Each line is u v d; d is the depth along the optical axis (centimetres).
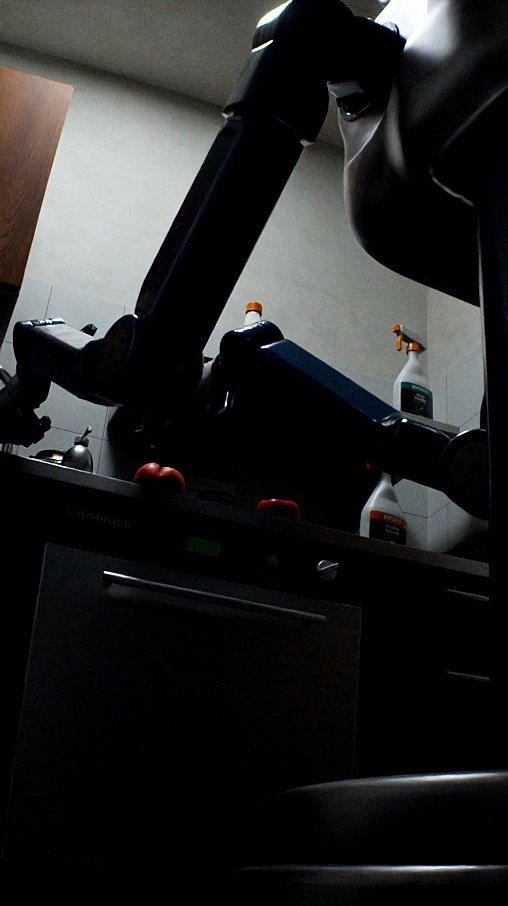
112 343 127.4
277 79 118.8
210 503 181.4
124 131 289.2
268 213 124.5
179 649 169.6
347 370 282.1
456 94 96.8
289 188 303.8
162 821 156.0
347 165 123.3
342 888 63.9
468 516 251.3
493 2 94.8
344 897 63.5
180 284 122.7
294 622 179.7
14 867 144.1
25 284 254.8
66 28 281.8
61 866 146.9
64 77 289.7
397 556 191.6
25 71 285.2
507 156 95.3
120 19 278.0
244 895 71.7
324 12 118.3
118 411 240.6
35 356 157.3
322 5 118.4
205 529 180.7
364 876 63.6
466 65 94.7
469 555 246.2
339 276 296.3
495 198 94.9
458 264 117.4
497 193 94.9
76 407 246.1
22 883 143.4
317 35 118.6
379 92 122.5
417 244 115.5
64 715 157.5
